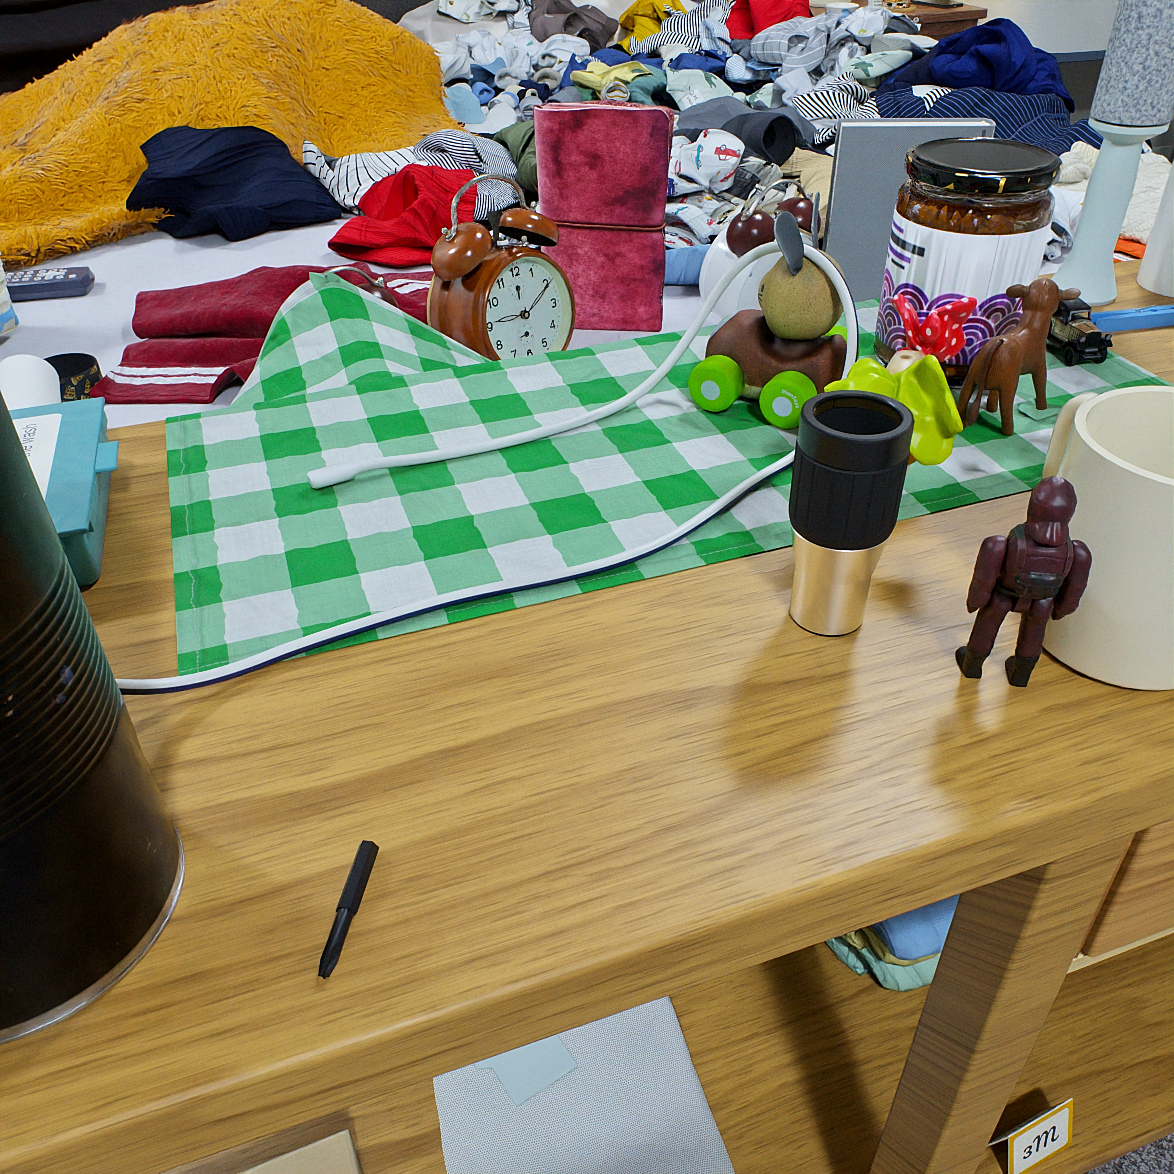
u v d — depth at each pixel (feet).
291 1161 2.238
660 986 1.093
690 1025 2.709
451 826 1.167
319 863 1.129
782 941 1.128
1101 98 2.146
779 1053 2.643
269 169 4.493
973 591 1.245
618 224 3.368
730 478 1.764
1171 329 2.244
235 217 4.326
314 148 4.580
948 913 2.486
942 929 2.484
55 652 0.857
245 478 1.791
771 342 1.933
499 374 2.098
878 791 1.199
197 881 1.112
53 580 0.856
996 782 1.207
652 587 1.523
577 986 1.037
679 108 6.037
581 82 6.239
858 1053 2.640
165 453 1.872
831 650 1.402
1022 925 1.431
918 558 1.571
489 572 1.555
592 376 2.095
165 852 1.067
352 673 1.380
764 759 1.242
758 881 1.100
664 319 3.664
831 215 3.216
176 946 1.048
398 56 5.450
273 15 5.009
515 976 1.015
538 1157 2.439
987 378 1.785
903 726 1.283
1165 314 2.240
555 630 1.446
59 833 0.897
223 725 1.304
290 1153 2.227
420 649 1.418
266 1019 0.982
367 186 4.633
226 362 3.388
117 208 4.468
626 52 7.088
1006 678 1.351
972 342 1.954
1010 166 1.827
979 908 1.524
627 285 3.493
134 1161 0.947
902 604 1.481
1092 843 1.252
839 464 1.244
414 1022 0.982
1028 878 1.394
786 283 1.817
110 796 0.952
